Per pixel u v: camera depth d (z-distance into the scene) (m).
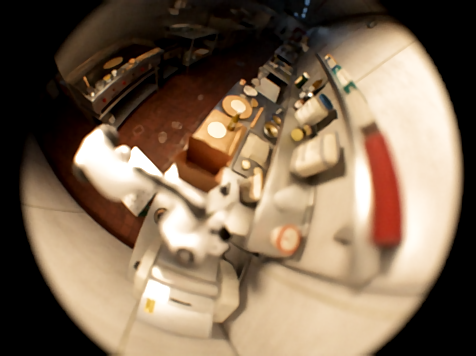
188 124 1.947
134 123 1.564
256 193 0.816
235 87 1.342
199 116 2.066
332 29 1.169
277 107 1.537
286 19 5.436
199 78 2.314
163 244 0.613
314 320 0.224
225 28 2.079
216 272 0.658
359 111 0.286
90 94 0.547
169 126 1.807
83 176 0.207
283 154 0.642
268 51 4.513
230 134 1.097
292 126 0.749
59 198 0.478
